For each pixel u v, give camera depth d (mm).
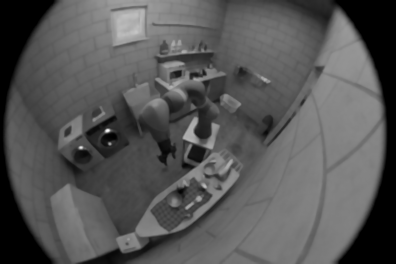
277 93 2140
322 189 117
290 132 702
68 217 460
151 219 735
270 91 2262
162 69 1915
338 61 181
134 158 1956
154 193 1626
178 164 2013
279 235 134
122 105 2017
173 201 851
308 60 1173
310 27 706
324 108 284
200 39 2119
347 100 118
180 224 745
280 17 1044
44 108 675
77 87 1082
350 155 73
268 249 120
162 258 442
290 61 1511
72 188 727
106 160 1809
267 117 2466
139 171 1818
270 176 503
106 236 737
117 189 1529
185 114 2844
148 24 1236
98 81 1339
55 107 872
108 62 1268
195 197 868
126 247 709
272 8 1007
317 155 209
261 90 2443
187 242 547
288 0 602
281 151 630
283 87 1949
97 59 1090
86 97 1316
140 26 1217
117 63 1398
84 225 523
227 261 168
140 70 1810
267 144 2540
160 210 799
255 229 231
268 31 1463
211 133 1429
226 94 3206
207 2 1372
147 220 722
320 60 593
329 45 321
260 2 1067
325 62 408
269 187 409
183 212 816
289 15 867
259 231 207
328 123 214
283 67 1712
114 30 983
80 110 1335
